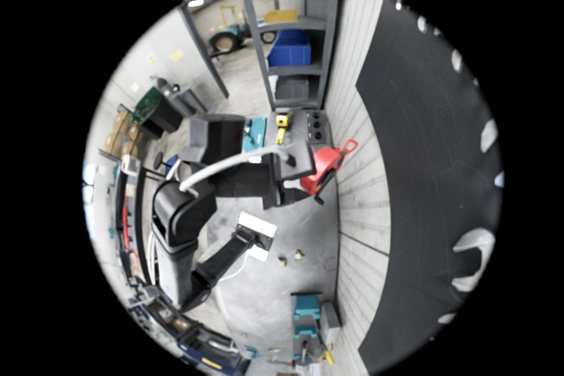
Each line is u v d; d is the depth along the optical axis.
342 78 0.385
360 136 0.345
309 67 0.476
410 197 0.148
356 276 0.319
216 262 0.247
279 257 0.504
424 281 0.070
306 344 0.267
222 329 0.888
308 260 0.495
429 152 0.102
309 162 0.139
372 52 0.145
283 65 0.485
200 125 0.094
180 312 0.065
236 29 1.933
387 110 0.182
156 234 0.082
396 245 0.166
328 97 0.639
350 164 0.445
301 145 0.149
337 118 0.542
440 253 0.063
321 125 0.637
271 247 0.516
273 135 0.646
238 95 1.933
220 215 0.557
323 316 0.352
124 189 1.150
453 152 0.058
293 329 0.364
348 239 0.443
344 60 0.313
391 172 0.202
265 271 0.487
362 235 0.334
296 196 0.192
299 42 0.408
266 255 0.499
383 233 0.231
